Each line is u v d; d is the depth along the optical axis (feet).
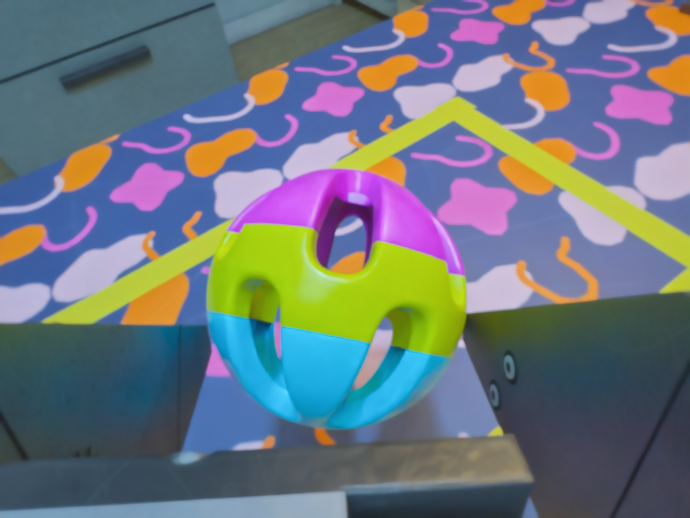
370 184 0.458
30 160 5.108
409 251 0.381
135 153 1.347
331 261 1.020
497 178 1.135
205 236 1.105
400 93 1.412
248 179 1.224
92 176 1.297
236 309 0.400
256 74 6.593
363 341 0.362
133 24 4.870
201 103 1.485
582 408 0.253
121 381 0.270
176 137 1.378
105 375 0.252
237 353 0.406
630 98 1.286
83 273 1.068
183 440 0.374
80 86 4.942
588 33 1.529
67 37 4.601
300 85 1.496
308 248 0.370
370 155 1.237
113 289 1.028
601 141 1.185
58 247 1.130
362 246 1.039
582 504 0.257
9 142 4.878
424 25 1.674
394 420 0.786
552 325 0.283
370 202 0.535
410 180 1.161
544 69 1.419
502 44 1.537
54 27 4.489
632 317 0.207
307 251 0.368
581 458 0.256
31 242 1.151
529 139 1.217
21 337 0.185
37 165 5.183
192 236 1.110
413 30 1.658
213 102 1.482
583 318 0.248
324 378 0.370
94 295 1.023
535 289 0.924
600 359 0.234
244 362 0.411
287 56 6.840
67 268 1.083
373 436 0.773
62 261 1.099
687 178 1.075
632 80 1.339
